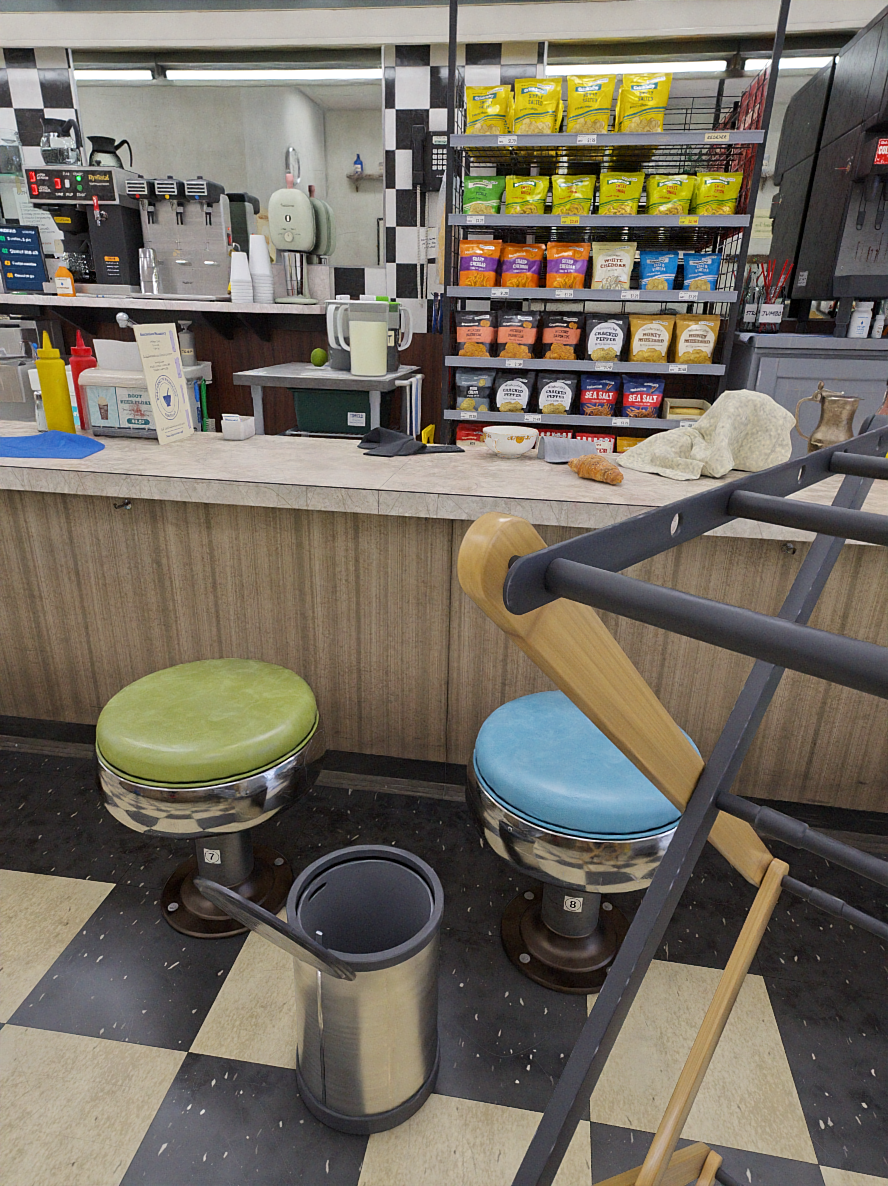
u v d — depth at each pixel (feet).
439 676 5.436
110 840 5.217
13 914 4.591
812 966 4.367
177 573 5.463
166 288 10.858
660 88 8.118
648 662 5.140
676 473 5.013
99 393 5.853
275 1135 3.420
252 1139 3.403
